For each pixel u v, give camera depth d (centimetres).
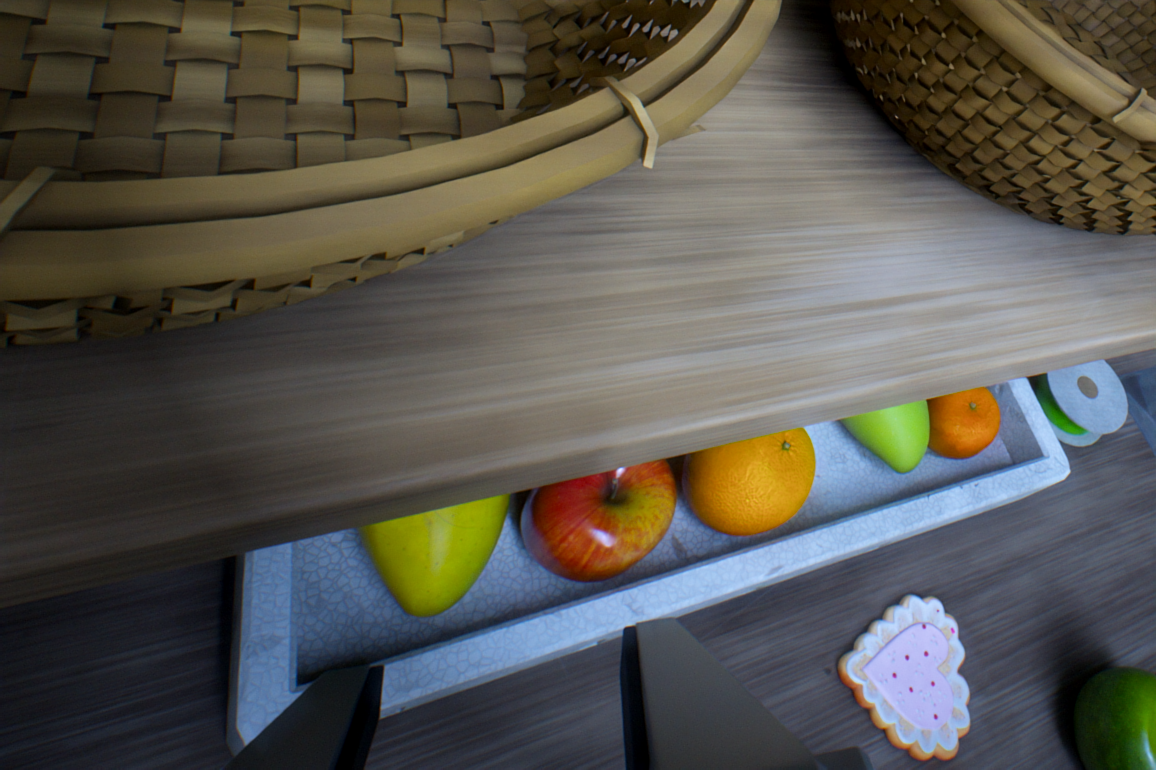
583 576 47.2
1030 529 67.9
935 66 25.1
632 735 12.8
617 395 18.5
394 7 22.8
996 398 71.6
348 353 16.6
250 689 37.6
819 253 24.0
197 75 18.8
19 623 39.4
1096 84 22.3
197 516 13.8
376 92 20.6
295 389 15.7
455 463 16.1
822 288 23.2
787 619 54.9
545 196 12.4
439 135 20.7
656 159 23.6
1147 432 81.3
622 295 20.2
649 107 14.3
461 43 23.1
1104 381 79.1
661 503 49.1
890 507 57.9
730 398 19.6
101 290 9.1
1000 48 23.6
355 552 45.6
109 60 18.4
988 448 69.4
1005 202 28.6
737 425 19.6
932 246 26.3
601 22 26.5
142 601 41.7
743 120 26.3
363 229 10.6
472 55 22.8
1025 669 59.8
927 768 52.6
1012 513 68.2
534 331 18.6
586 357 18.7
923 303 24.5
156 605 41.9
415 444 16.0
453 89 21.8
